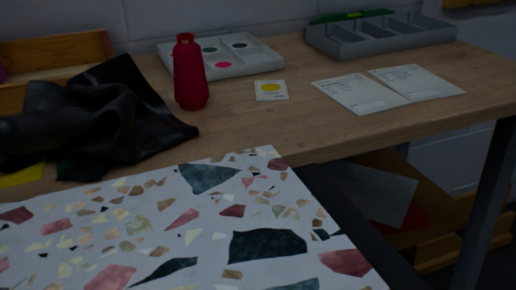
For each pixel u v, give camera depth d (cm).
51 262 35.0
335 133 62.9
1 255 35.8
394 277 33.3
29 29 84.8
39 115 53.6
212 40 97.7
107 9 88.3
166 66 86.5
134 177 45.1
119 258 35.2
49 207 41.1
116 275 33.7
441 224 97.1
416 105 70.2
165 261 34.8
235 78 81.7
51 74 84.2
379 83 78.2
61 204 41.5
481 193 91.6
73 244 36.7
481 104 70.0
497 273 148.6
